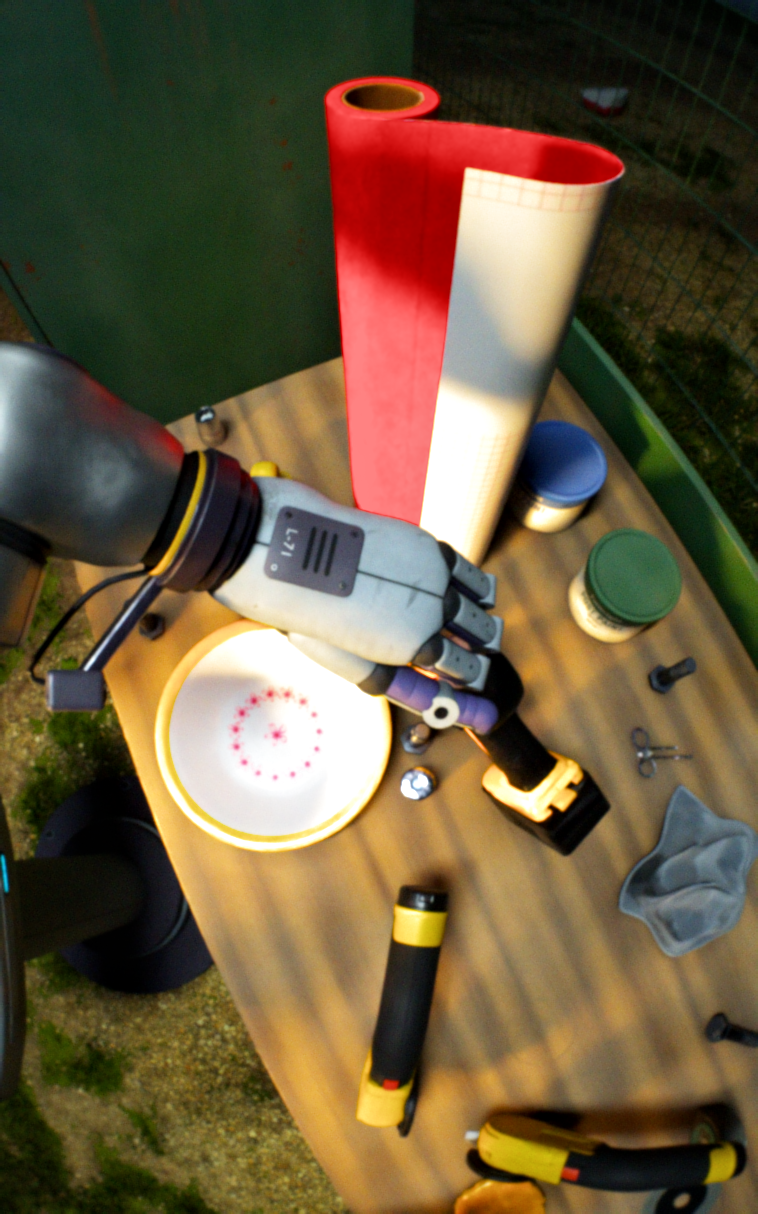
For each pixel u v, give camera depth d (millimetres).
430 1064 480
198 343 994
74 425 200
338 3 518
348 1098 470
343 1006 501
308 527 265
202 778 545
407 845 550
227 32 512
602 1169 344
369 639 271
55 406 194
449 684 315
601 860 539
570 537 649
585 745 576
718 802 552
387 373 407
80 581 643
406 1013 387
